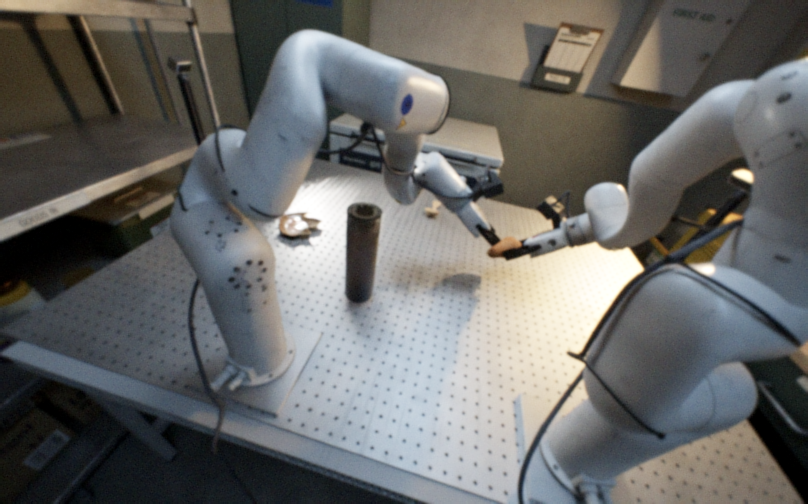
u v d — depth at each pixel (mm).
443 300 765
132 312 608
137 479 985
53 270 947
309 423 494
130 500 944
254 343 463
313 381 550
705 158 373
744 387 301
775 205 245
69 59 953
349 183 1219
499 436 521
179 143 976
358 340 634
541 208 717
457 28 1721
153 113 1257
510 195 2260
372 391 551
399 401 544
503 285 848
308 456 459
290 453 459
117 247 986
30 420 795
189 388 509
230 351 480
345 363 594
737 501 494
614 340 309
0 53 810
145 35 1155
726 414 294
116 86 1100
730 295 237
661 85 1565
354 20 1566
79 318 581
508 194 2259
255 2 1467
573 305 823
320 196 1099
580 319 784
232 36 1567
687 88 1550
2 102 835
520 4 1602
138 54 1146
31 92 887
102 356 530
